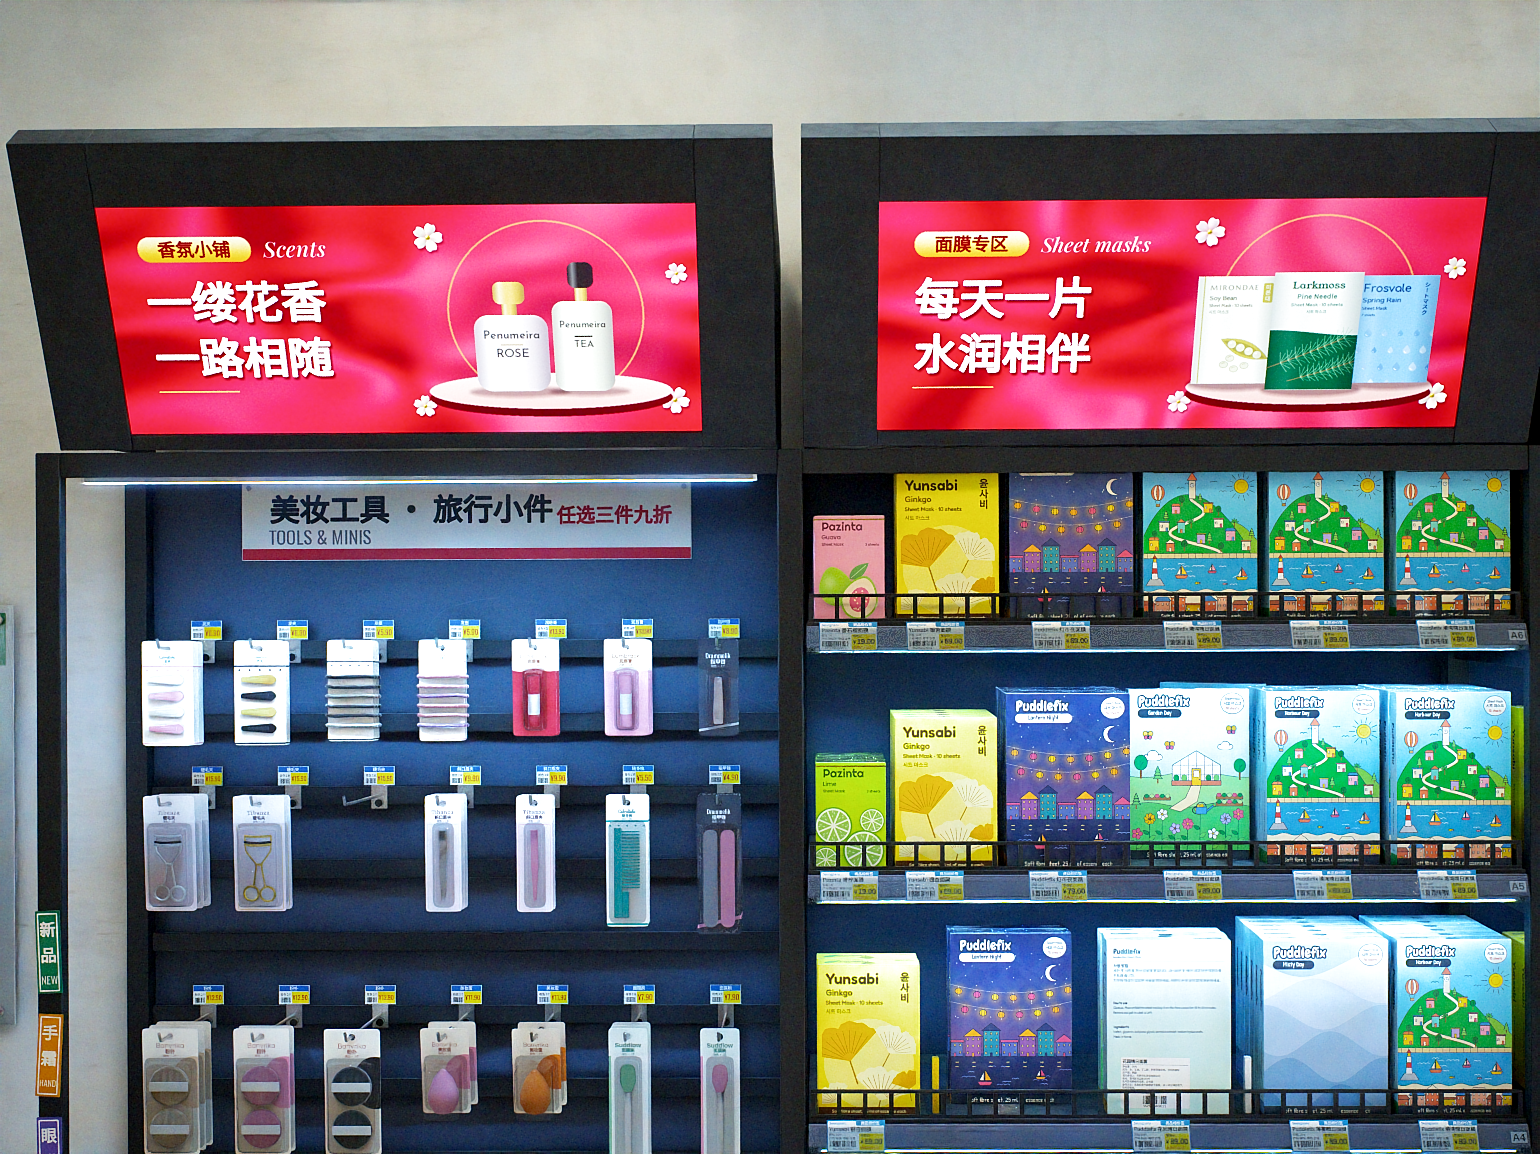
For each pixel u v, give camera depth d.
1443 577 2.864
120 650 3.288
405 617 3.261
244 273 2.756
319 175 2.690
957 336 2.782
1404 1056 2.866
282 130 2.704
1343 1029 2.866
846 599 2.878
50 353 2.804
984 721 2.873
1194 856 2.958
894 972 2.878
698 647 3.031
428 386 2.823
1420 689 2.923
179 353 2.807
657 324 2.780
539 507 3.253
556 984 3.257
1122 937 2.893
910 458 2.850
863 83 3.268
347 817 3.263
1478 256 2.723
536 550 3.253
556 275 2.751
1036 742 2.872
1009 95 3.264
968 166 2.674
